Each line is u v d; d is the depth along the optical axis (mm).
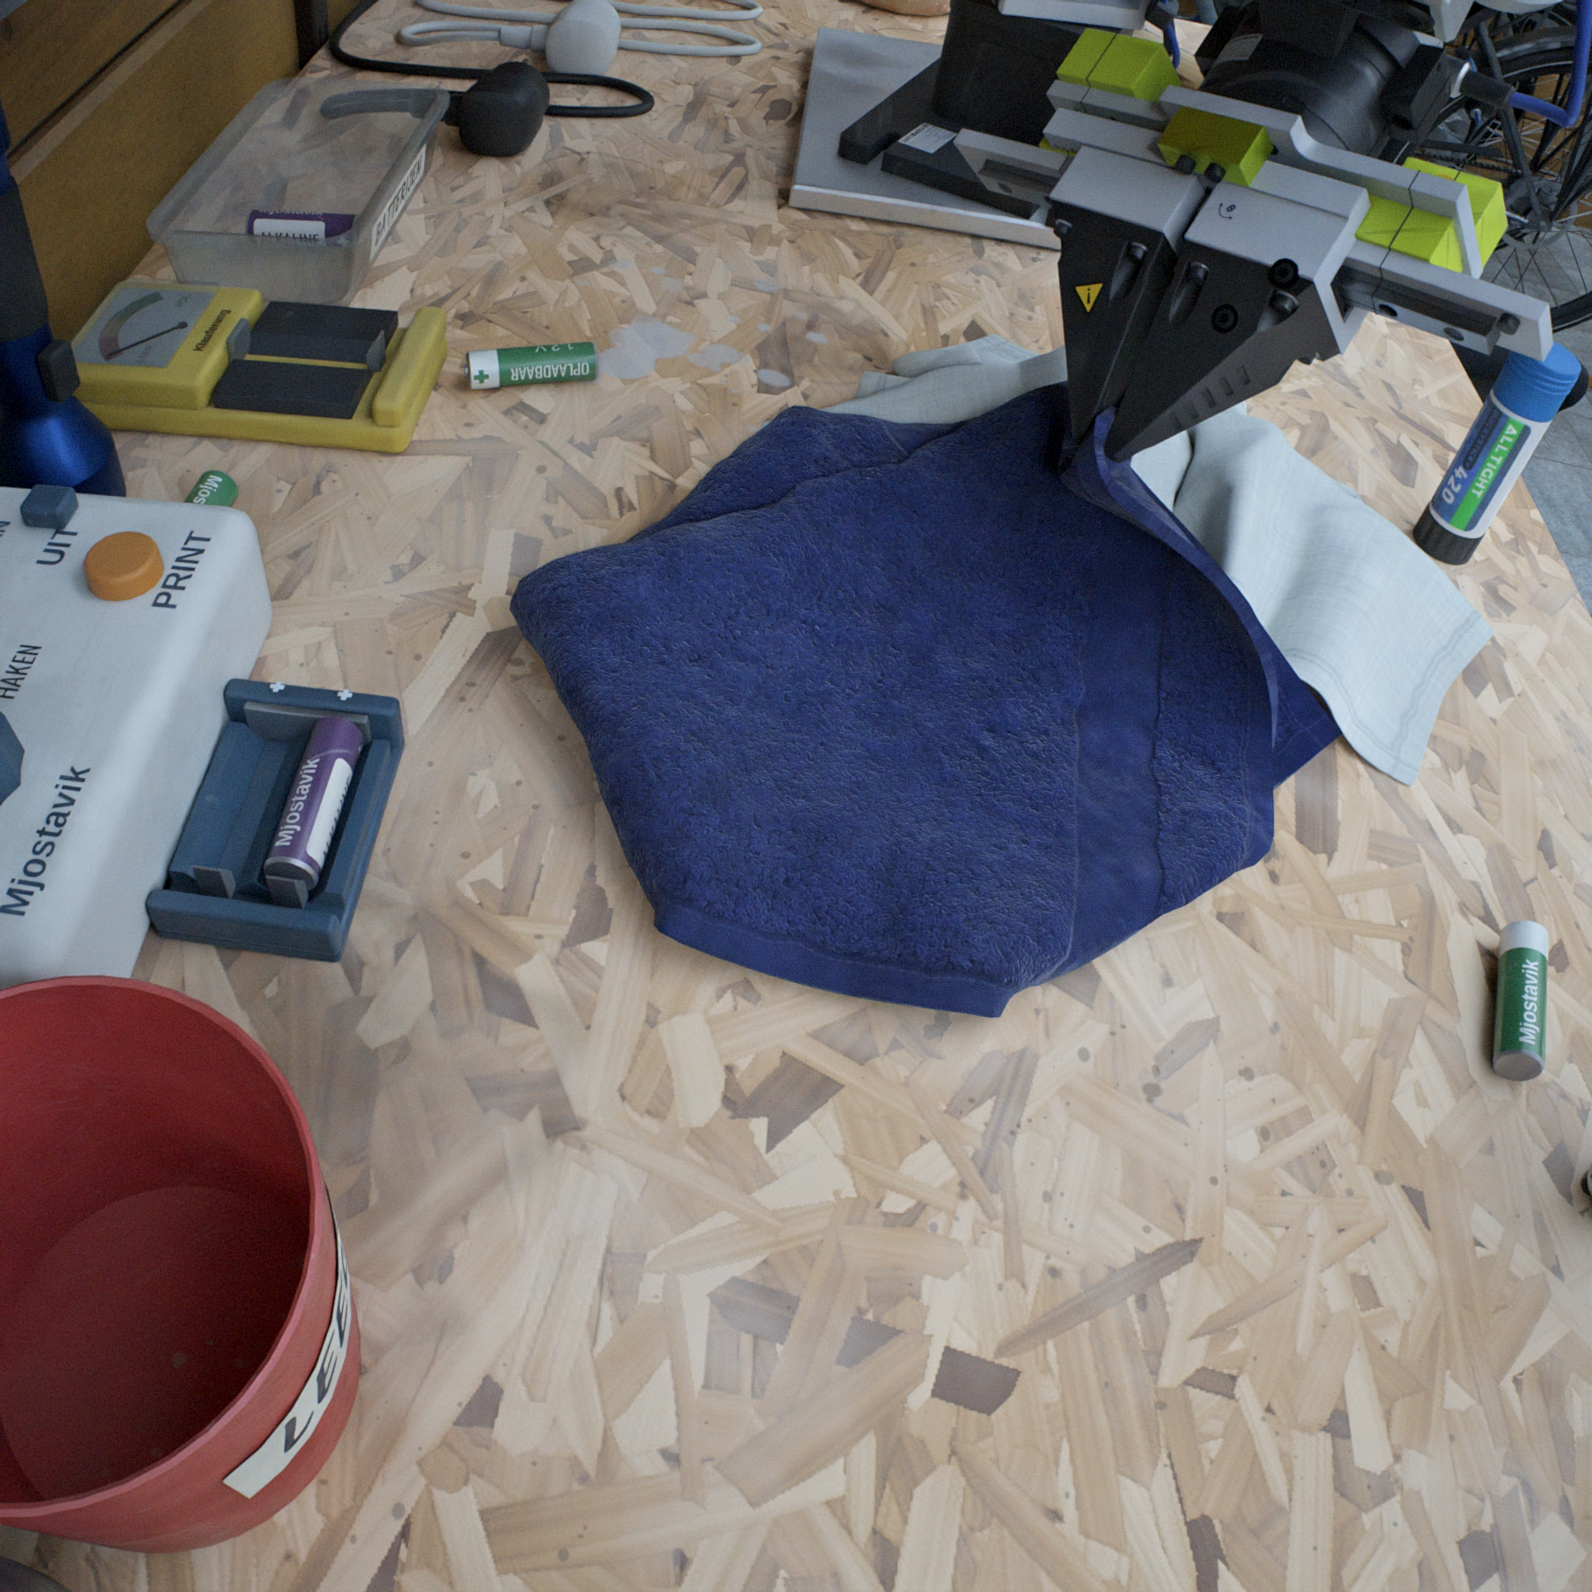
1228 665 405
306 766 346
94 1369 259
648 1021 336
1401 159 2307
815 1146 320
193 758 345
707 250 581
